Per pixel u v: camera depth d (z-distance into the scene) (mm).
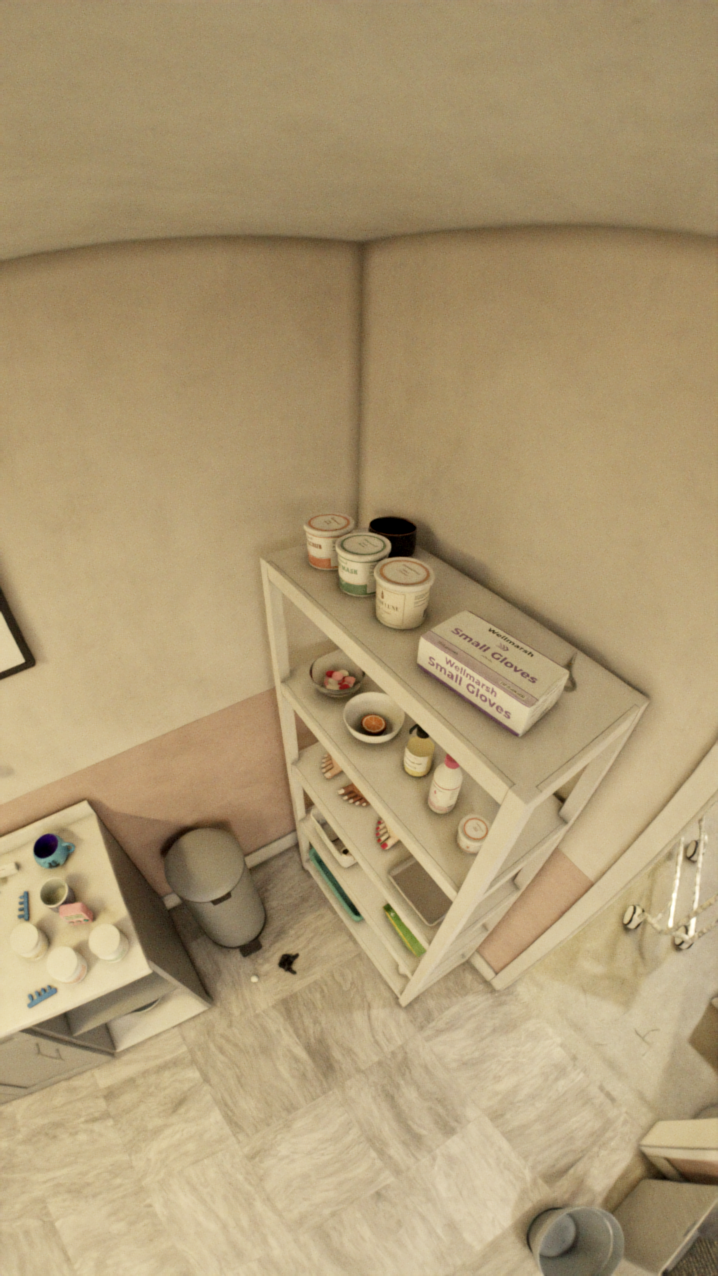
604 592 758
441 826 972
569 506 751
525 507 834
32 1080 1141
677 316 453
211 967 1759
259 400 970
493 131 238
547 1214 937
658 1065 1352
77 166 256
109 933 1013
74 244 546
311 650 1544
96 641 1084
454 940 1118
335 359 1002
